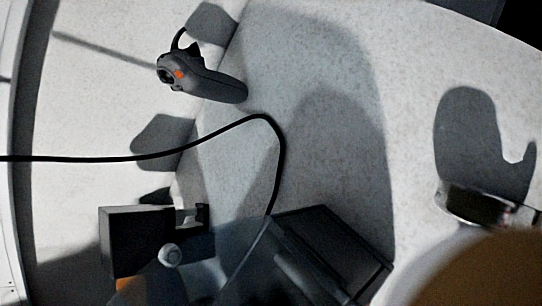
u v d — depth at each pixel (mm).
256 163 379
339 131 294
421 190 228
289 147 341
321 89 313
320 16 318
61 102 313
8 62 190
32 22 229
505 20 708
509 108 172
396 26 249
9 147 250
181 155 526
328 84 307
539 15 600
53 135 327
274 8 375
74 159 241
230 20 420
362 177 272
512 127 170
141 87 389
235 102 383
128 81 369
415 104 236
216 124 448
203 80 324
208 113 467
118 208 341
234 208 404
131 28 326
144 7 319
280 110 355
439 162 217
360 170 274
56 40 264
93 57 312
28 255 383
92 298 577
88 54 305
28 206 346
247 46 409
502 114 176
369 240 259
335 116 299
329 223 255
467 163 199
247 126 396
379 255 238
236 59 425
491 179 182
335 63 301
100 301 606
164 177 528
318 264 176
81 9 264
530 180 155
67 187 386
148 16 331
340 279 168
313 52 323
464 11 569
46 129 315
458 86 206
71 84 310
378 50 264
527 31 647
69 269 476
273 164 357
